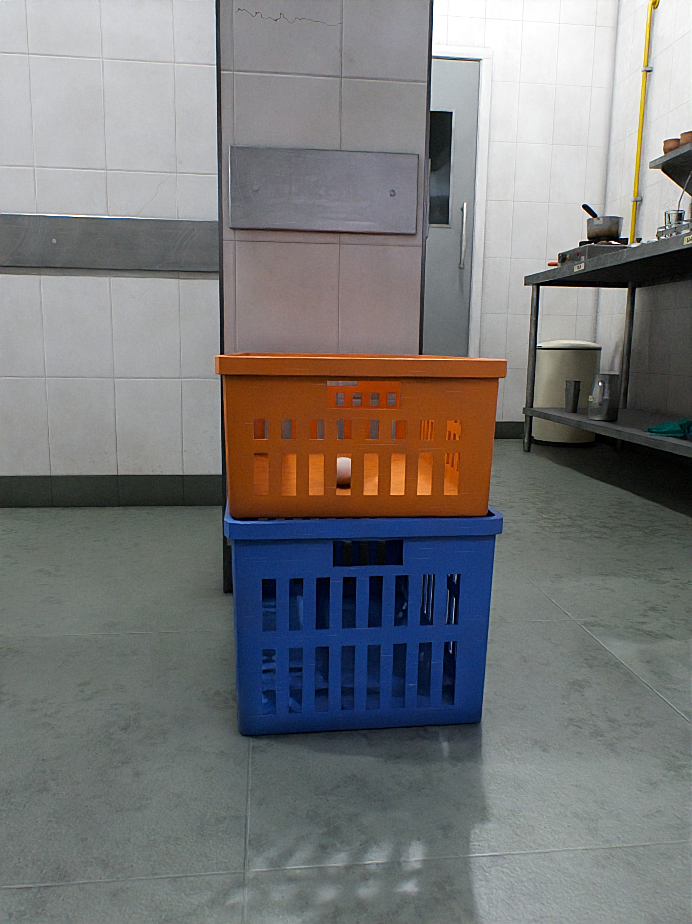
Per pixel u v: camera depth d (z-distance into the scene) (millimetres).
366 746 907
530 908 648
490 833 747
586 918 637
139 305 2136
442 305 3902
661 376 3361
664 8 3325
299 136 1337
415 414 875
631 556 1767
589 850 724
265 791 812
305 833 743
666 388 3320
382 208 1365
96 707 994
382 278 1397
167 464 2222
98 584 1503
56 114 2026
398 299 1408
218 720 964
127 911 637
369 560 1442
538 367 3809
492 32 3705
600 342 3970
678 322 3222
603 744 920
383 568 906
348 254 1383
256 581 887
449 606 1128
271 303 1381
